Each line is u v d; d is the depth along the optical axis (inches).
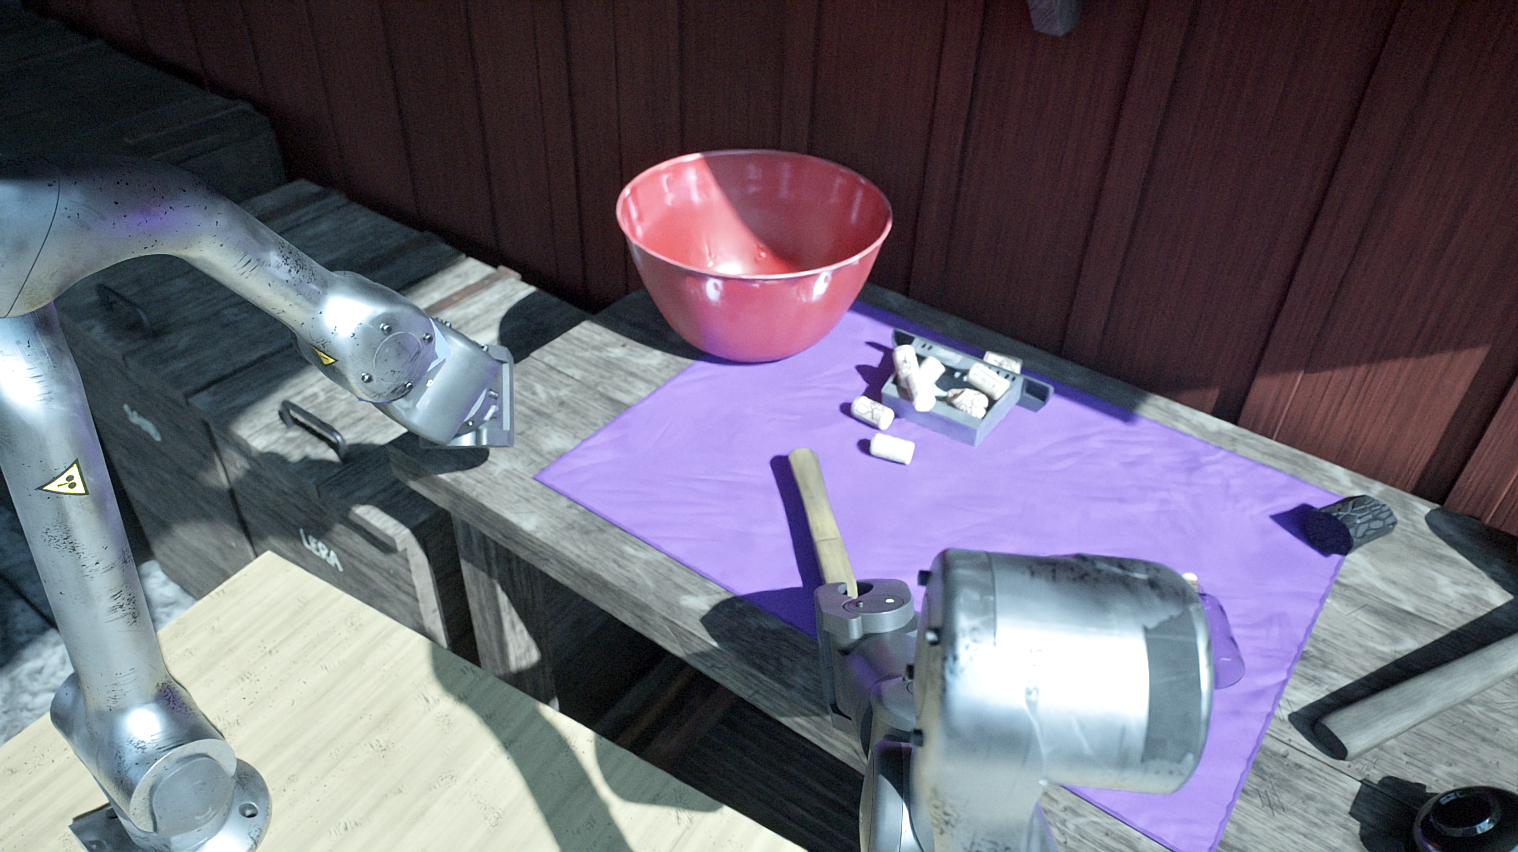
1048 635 11.50
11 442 21.17
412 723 32.71
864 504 39.49
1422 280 38.21
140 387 59.76
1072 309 46.93
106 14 87.76
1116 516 39.38
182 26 80.77
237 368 56.82
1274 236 40.54
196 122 70.76
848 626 27.63
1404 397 40.57
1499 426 38.75
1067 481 40.81
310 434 52.71
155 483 67.12
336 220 69.34
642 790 31.17
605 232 63.64
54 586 23.30
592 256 65.46
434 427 28.80
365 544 51.13
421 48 65.54
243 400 54.64
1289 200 39.58
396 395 27.21
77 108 72.10
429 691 33.64
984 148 46.02
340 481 50.11
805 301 41.84
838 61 48.26
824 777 56.93
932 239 49.53
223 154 70.32
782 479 40.43
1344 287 39.92
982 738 11.49
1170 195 42.16
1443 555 38.51
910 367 43.05
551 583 58.95
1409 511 40.27
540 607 47.79
